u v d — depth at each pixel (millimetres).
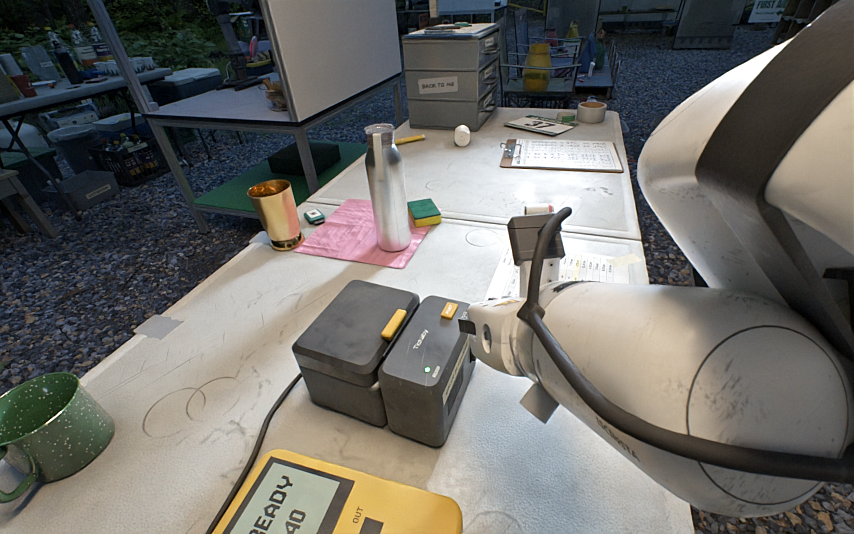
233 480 409
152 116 1902
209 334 589
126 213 2617
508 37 9423
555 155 1086
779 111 86
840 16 85
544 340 179
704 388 114
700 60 5863
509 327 257
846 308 128
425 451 424
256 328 594
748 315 118
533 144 1167
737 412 114
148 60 2836
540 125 1318
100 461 434
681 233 157
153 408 487
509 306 273
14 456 383
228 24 2176
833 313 106
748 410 114
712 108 115
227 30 2179
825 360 118
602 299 172
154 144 3099
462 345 419
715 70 5269
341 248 760
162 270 2054
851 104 74
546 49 2904
